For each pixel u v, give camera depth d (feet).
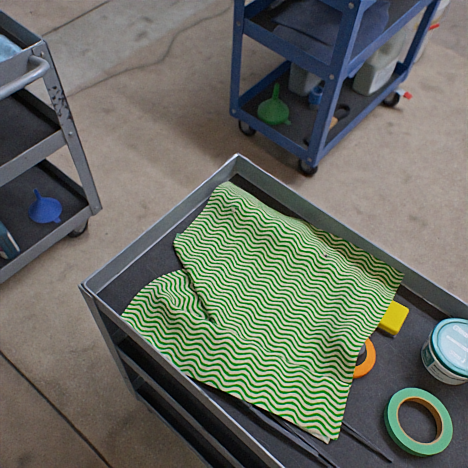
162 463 5.081
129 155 7.284
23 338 5.715
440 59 8.781
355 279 3.258
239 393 2.817
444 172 7.386
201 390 2.693
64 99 4.708
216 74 8.344
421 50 8.556
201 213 3.556
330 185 7.160
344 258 3.406
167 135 7.540
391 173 7.334
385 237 6.708
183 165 7.234
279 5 6.341
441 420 2.797
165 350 2.992
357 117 7.033
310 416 2.792
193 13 9.193
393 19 6.297
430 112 8.064
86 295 3.033
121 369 4.251
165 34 8.831
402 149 7.604
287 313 3.163
